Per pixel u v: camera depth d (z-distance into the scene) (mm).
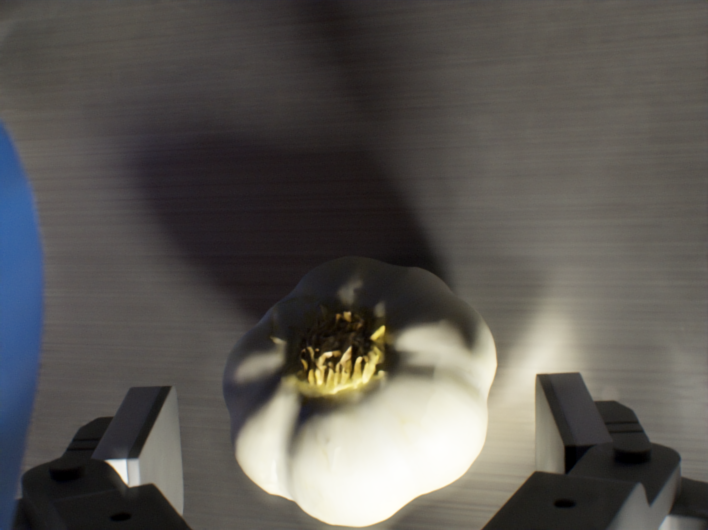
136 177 302
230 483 299
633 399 255
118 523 155
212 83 290
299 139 281
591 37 250
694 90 243
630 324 253
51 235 315
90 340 313
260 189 287
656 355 252
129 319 307
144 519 156
